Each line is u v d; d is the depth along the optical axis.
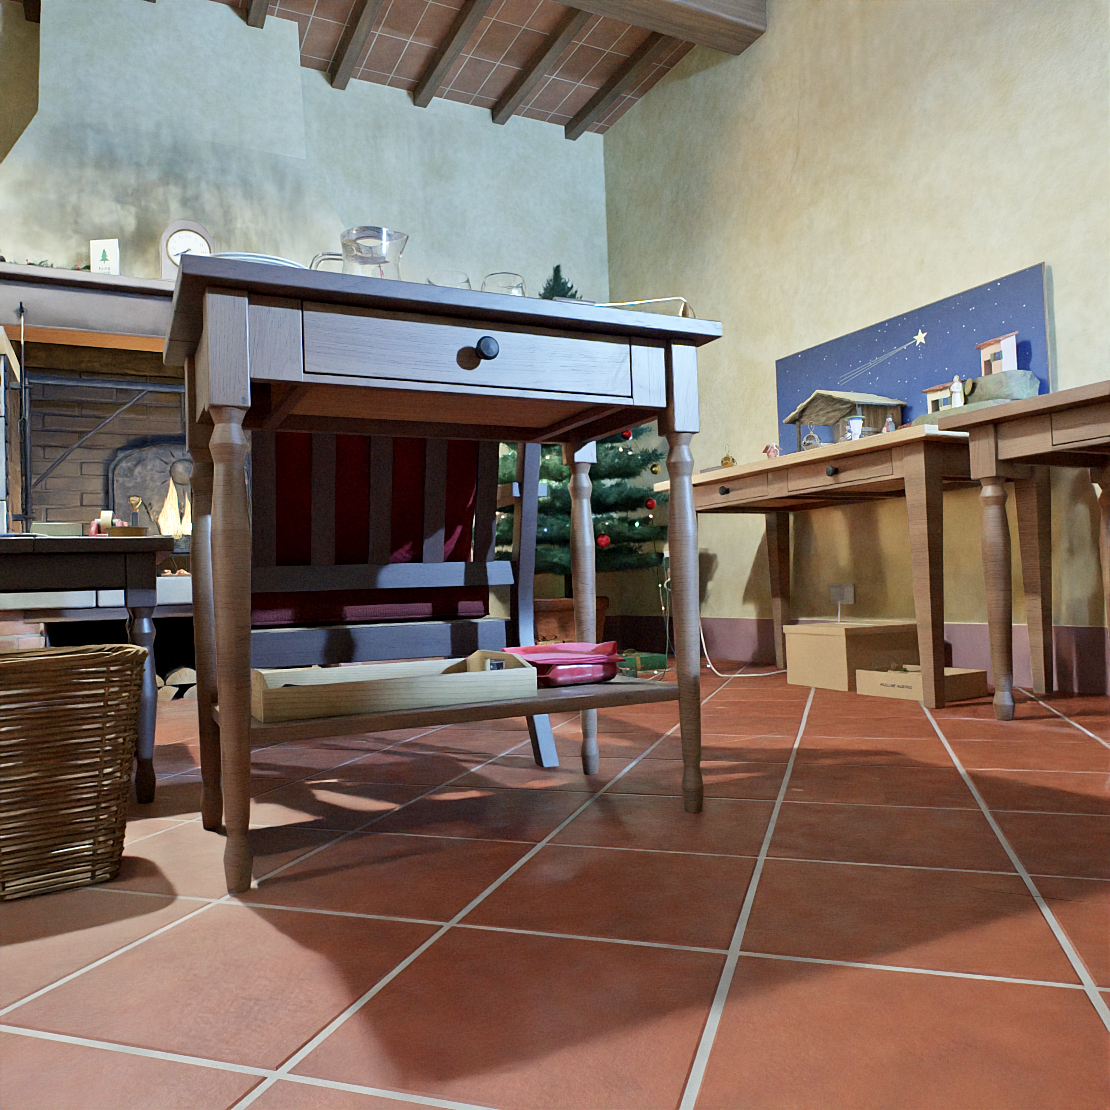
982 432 2.168
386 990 0.806
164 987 0.828
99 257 3.272
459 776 1.730
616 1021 0.733
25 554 1.517
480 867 1.153
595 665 1.456
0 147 3.704
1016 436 2.100
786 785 1.559
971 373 2.862
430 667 1.522
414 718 1.206
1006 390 2.584
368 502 1.830
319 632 1.771
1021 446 2.089
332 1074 0.668
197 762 1.968
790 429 3.632
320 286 1.119
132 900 1.072
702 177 4.193
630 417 1.531
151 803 1.584
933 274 3.026
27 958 0.907
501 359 1.273
